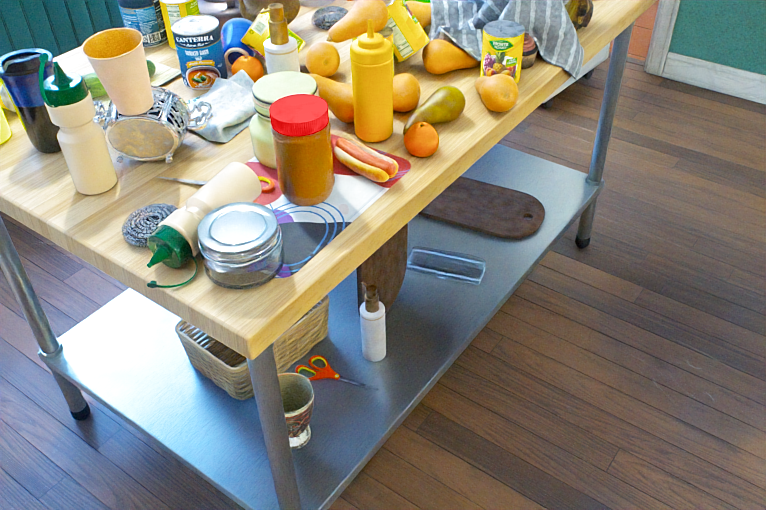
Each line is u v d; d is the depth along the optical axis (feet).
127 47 3.805
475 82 4.537
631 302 7.165
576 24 5.145
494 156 7.662
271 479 4.835
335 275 3.440
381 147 4.132
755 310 7.045
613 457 5.856
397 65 4.884
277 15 3.949
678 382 6.410
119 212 3.727
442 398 6.333
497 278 6.252
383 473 5.791
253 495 4.750
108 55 3.800
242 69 4.614
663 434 6.009
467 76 4.746
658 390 6.348
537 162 7.560
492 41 4.444
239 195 3.521
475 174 7.422
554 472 5.765
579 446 5.939
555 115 9.861
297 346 5.496
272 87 3.844
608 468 5.782
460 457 5.886
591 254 7.711
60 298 7.382
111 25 10.393
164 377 5.510
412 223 6.845
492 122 4.309
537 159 7.602
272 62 4.080
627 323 6.953
